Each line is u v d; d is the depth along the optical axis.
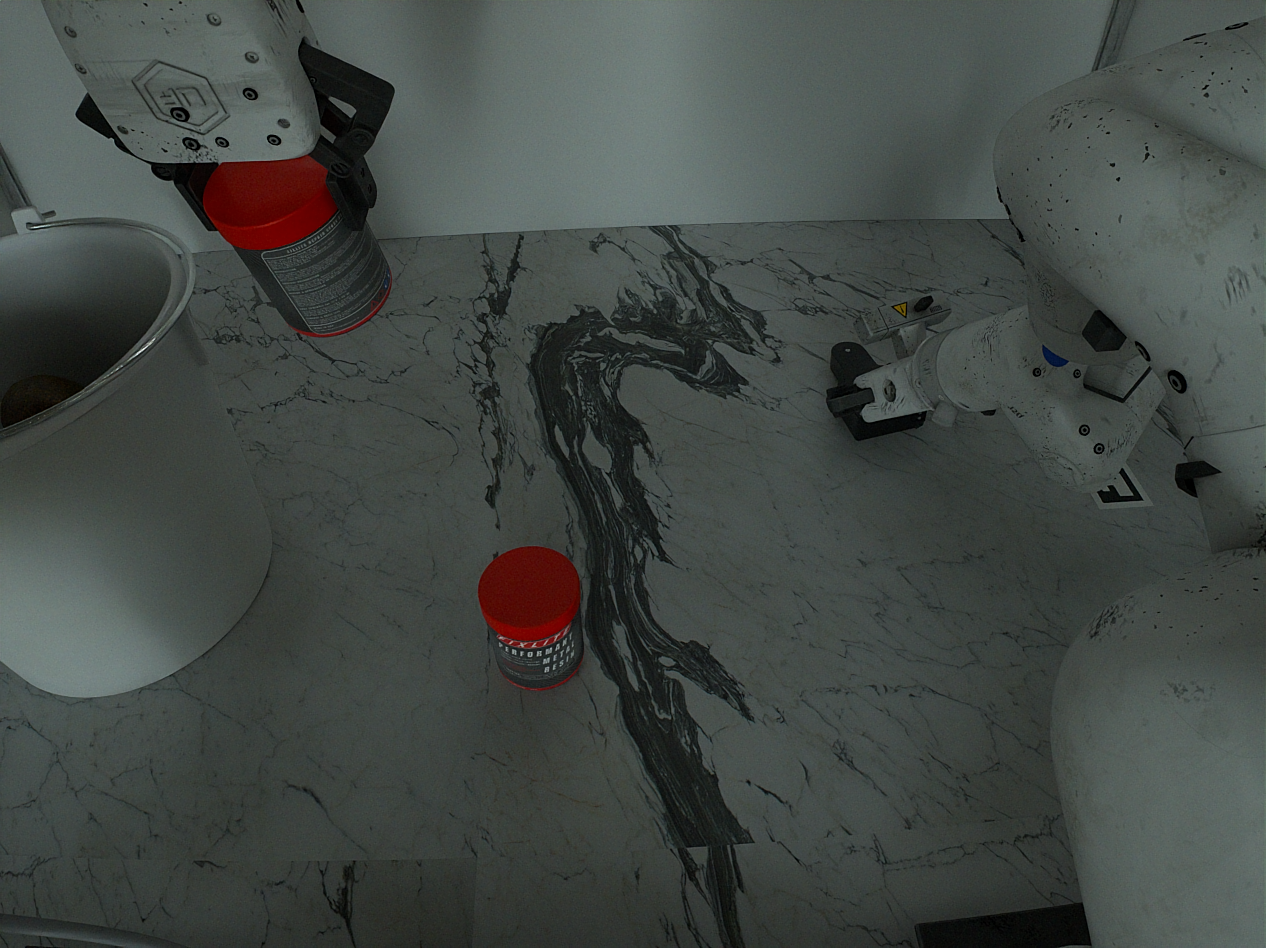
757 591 0.689
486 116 1.018
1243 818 0.169
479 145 1.046
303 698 0.625
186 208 1.084
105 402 0.478
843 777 0.570
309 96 0.339
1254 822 0.167
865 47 0.969
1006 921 0.470
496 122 1.024
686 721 0.605
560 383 0.895
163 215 1.089
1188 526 0.725
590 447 0.821
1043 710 0.599
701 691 0.623
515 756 0.589
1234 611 0.189
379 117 0.357
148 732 0.603
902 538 0.726
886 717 0.602
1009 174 0.281
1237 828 0.171
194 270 0.549
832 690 0.620
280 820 0.555
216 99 0.323
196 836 0.546
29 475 0.455
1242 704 0.174
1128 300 0.241
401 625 0.673
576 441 0.828
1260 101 0.238
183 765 0.584
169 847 0.540
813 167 1.087
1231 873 0.172
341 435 0.844
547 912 0.510
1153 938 0.197
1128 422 0.553
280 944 0.495
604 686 0.629
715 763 0.581
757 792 0.564
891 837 0.537
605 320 0.980
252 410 0.877
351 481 0.795
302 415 0.869
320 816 0.557
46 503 0.473
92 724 0.608
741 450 0.813
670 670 0.637
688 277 1.045
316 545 0.737
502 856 0.536
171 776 0.578
